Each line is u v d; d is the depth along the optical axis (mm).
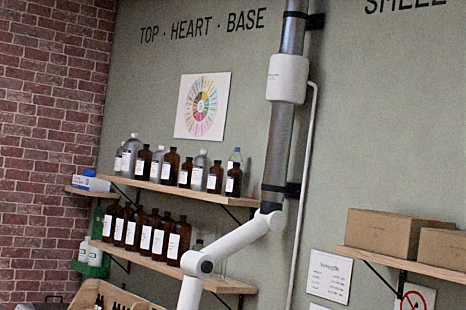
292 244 2908
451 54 2386
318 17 2915
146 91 4015
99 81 4392
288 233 2934
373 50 2670
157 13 4013
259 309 3027
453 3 2402
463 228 2275
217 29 3515
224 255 2687
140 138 4010
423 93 2461
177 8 3844
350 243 2362
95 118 4392
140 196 3938
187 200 3560
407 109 2509
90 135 4381
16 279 4185
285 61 2815
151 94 3966
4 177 4112
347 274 2638
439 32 2435
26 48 4137
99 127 4410
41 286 4269
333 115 2801
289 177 2968
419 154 2446
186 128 3626
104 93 4414
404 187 2482
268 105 3131
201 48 3611
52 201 4275
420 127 2455
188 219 3534
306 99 2937
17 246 4176
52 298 4310
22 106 4144
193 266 2602
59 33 4238
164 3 3962
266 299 2998
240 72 3323
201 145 3515
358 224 2342
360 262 2605
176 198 3643
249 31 3303
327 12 2894
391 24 2613
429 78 2448
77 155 4343
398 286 2443
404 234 2180
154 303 3699
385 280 2503
